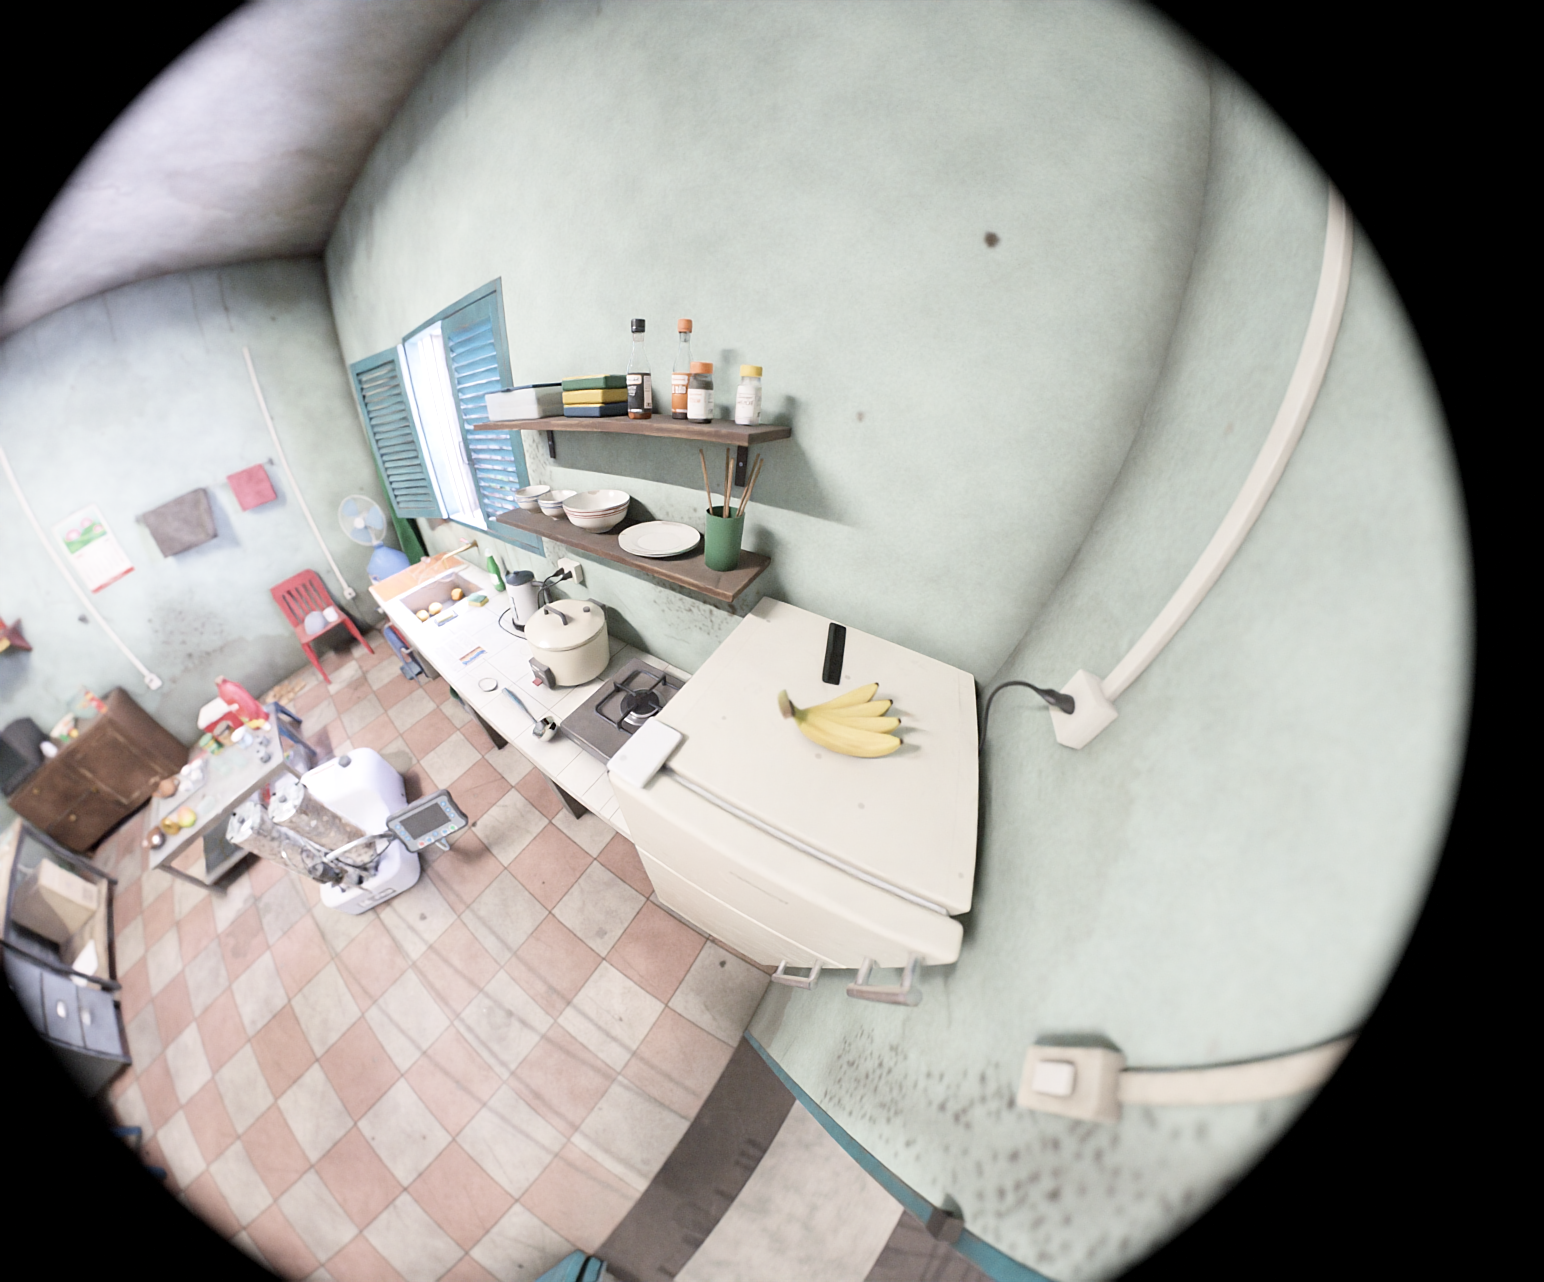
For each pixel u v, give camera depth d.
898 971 0.403
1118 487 0.322
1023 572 0.490
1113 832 0.196
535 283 0.649
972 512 0.496
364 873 0.941
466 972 0.896
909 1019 0.301
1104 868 0.186
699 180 0.376
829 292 0.421
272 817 0.646
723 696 0.548
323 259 1.060
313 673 2.012
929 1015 0.276
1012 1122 0.093
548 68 0.259
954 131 0.181
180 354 0.656
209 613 1.312
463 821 1.129
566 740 0.949
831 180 0.304
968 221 0.259
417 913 1.025
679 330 0.500
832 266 0.392
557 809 1.507
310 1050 0.469
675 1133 0.559
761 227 0.397
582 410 0.645
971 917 0.332
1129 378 0.253
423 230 0.671
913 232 0.306
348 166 0.512
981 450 0.438
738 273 0.464
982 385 0.386
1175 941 0.089
